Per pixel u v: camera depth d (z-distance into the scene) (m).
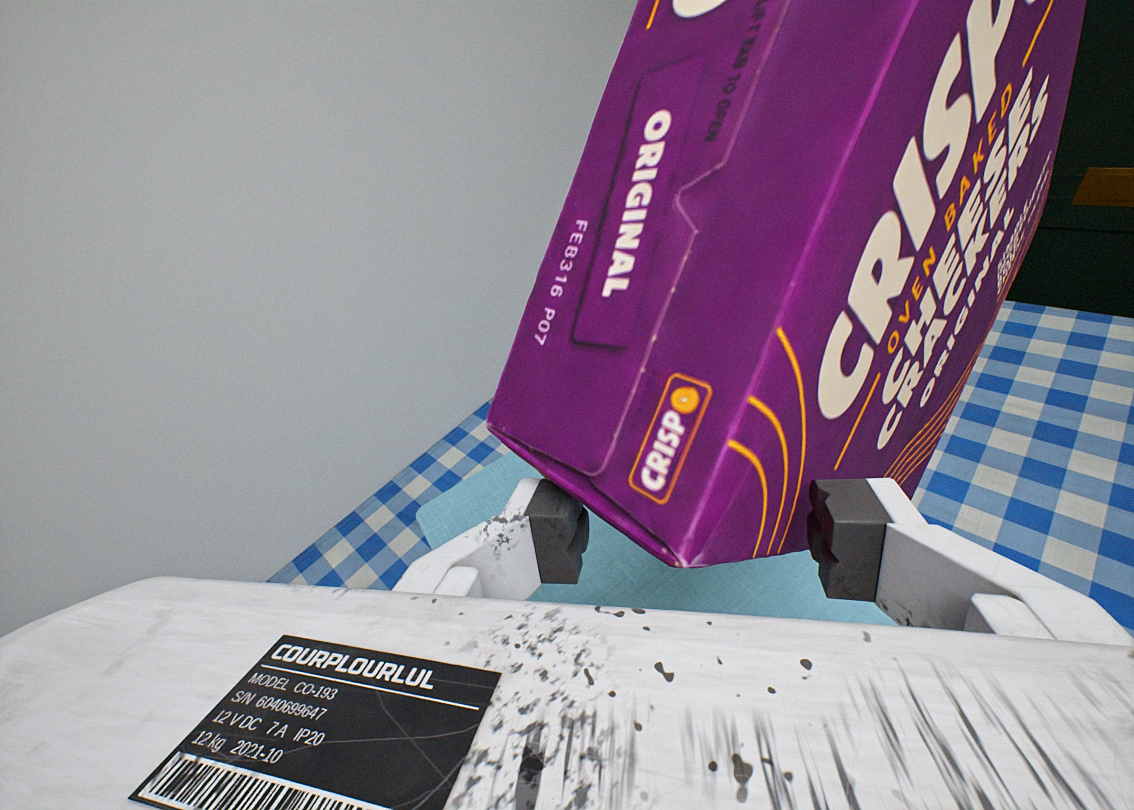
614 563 0.477
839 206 0.072
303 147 0.441
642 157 0.096
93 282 0.373
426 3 0.477
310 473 0.550
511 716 0.050
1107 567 0.390
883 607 0.088
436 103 0.515
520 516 0.099
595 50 0.645
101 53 0.341
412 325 0.583
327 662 0.059
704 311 0.082
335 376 0.534
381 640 0.061
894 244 0.091
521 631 0.060
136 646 0.066
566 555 0.101
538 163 0.639
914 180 0.087
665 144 0.093
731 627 0.057
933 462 0.488
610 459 0.089
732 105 0.084
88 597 0.438
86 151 0.350
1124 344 0.549
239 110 0.401
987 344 0.591
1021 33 0.097
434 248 0.570
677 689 0.050
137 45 0.351
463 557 0.088
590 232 0.103
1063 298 1.329
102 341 0.388
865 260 0.084
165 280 0.402
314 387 0.521
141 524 0.448
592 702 0.050
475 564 0.090
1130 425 0.475
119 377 0.402
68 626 0.071
